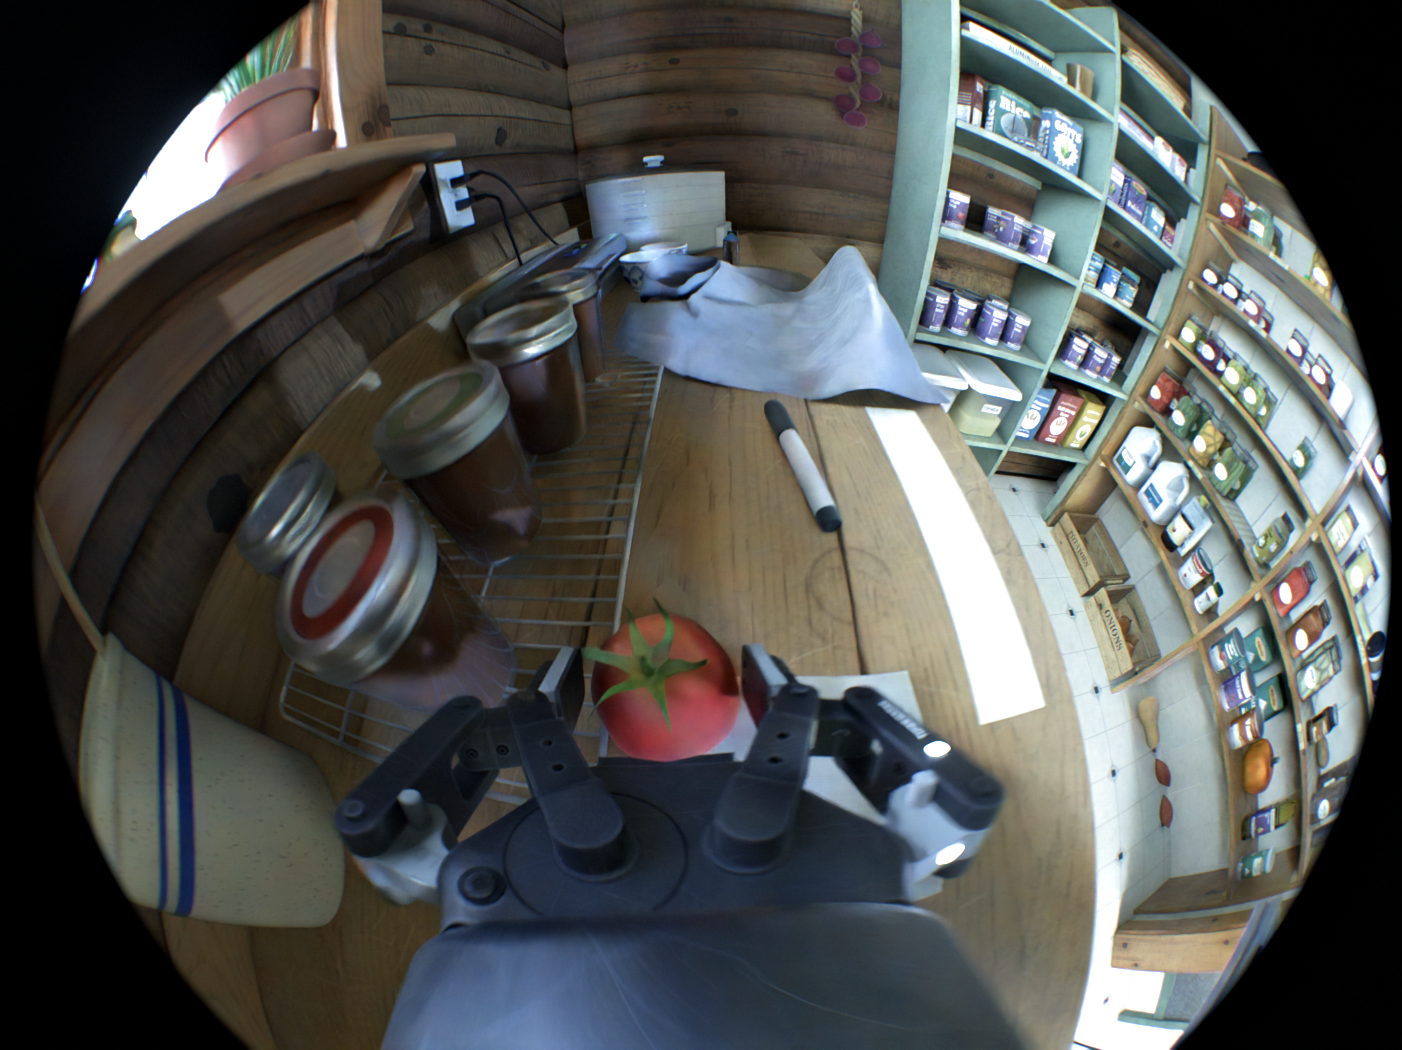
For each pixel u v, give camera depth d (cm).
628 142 66.6
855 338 30.9
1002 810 13.5
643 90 52.4
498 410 15.7
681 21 32.7
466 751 8.5
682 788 7.0
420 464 13.7
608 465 28.6
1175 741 64.3
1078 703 91.7
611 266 53.8
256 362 15.4
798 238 90.1
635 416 32.7
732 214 84.3
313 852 9.0
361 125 11.3
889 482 26.9
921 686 18.1
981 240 58.9
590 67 43.5
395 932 9.2
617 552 23.8
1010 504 146.3
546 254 51.0
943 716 17.0
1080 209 44.3
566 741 7.4
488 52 19.7
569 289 24.6
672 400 33.5
